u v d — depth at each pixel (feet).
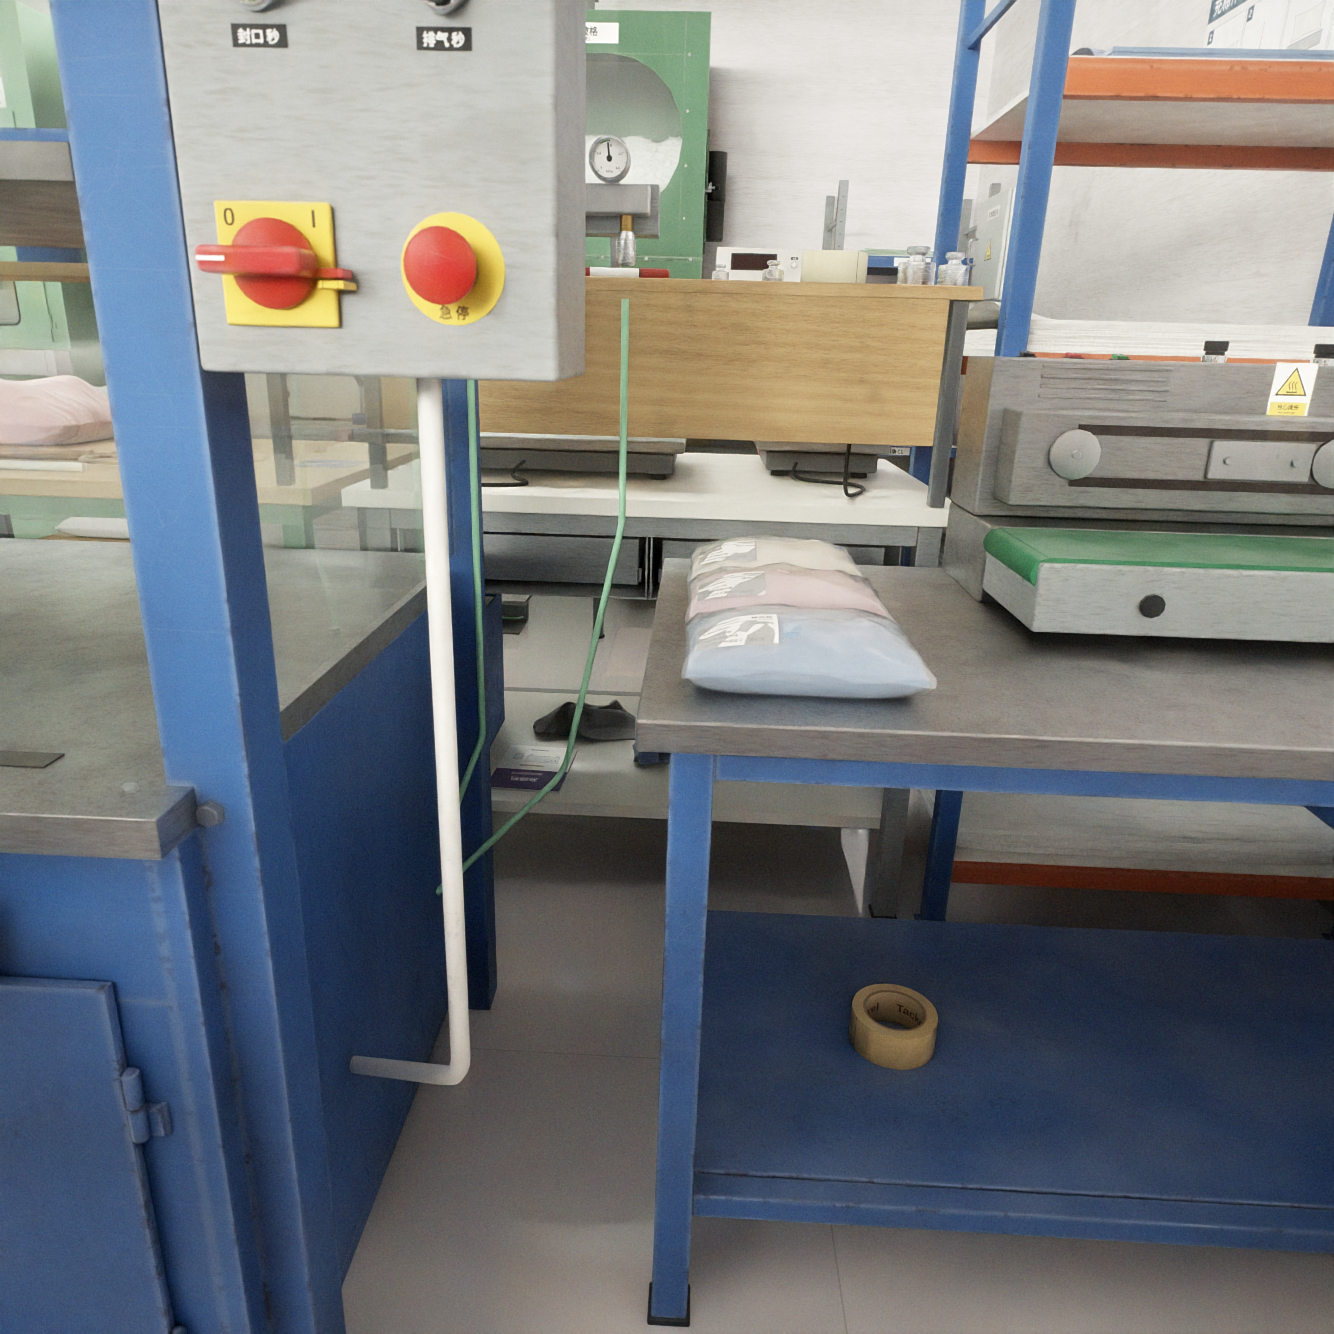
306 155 1.741
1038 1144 3.620
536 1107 4.505
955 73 6.030
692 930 2.987
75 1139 2.376
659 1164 3.291
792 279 12.985
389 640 3.591
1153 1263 3.815
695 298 4.850
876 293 4.804
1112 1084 3.929
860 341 4.880
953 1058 4.049
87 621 3.421
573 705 7.091
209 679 2.114
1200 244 8.293
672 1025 3.105
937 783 2.809
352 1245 3.443
